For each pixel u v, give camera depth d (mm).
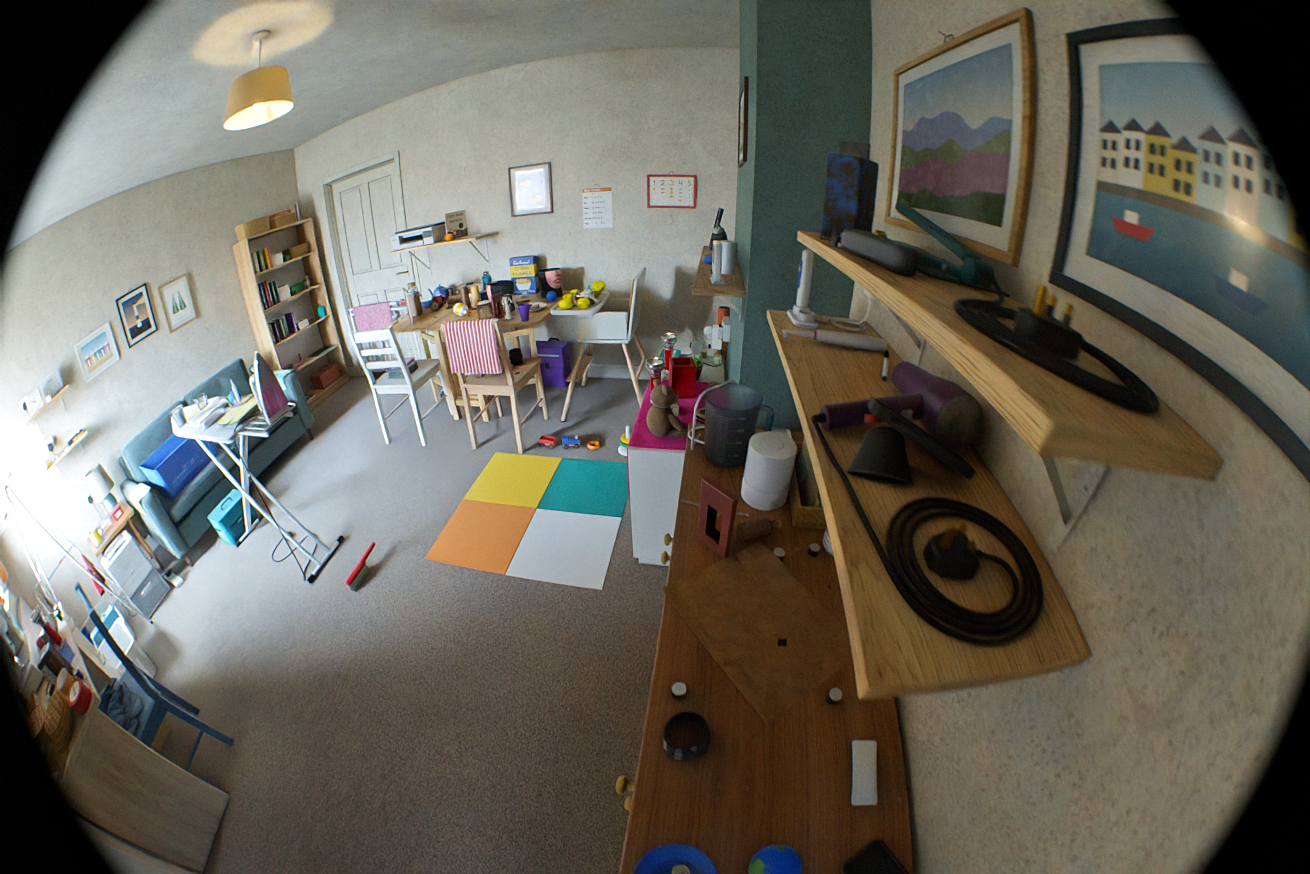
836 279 1035
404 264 3073
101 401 1057
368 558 1817
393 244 2570
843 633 705
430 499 2203
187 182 1316
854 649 288
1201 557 121
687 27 1564
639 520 1706
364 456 2545
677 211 2610
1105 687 192
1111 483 238
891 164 675
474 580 1765
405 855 778
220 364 2198
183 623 1225
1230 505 97
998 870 205
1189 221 99
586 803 1033
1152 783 91
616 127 2288
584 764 1145
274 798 768
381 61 1334
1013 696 321
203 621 1284
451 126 2294
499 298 2408
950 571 315
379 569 1768
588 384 3337
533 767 1121
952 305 279
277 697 1117
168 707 611
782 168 885
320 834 733
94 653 487
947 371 576
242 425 1175
